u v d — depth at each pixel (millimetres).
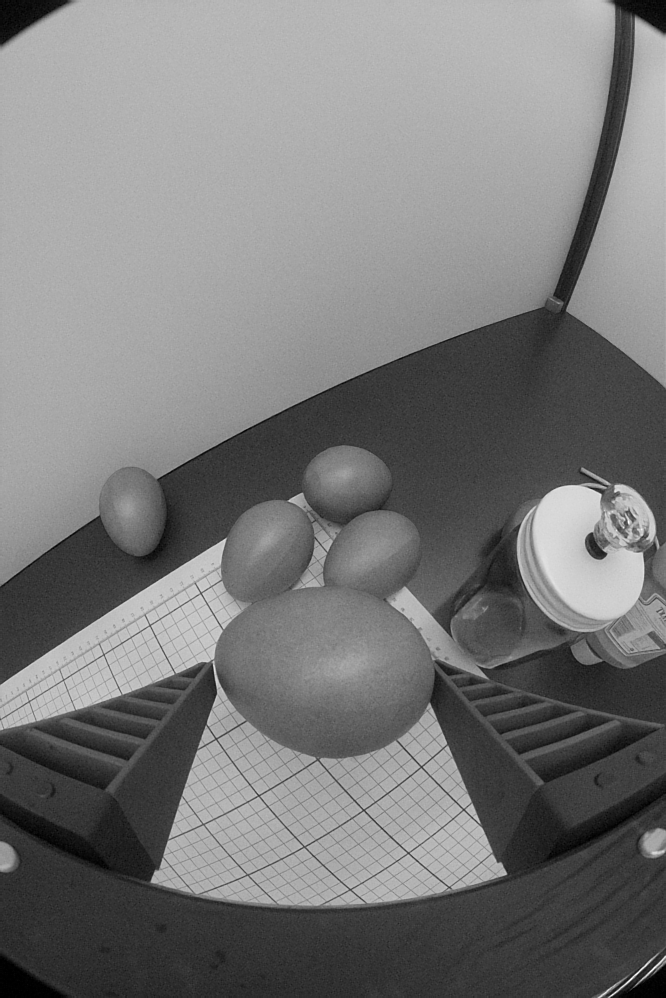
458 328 463
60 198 104
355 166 200
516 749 62
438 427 368
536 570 143
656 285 388
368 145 187
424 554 290
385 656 90
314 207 216
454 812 177
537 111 195
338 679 85
